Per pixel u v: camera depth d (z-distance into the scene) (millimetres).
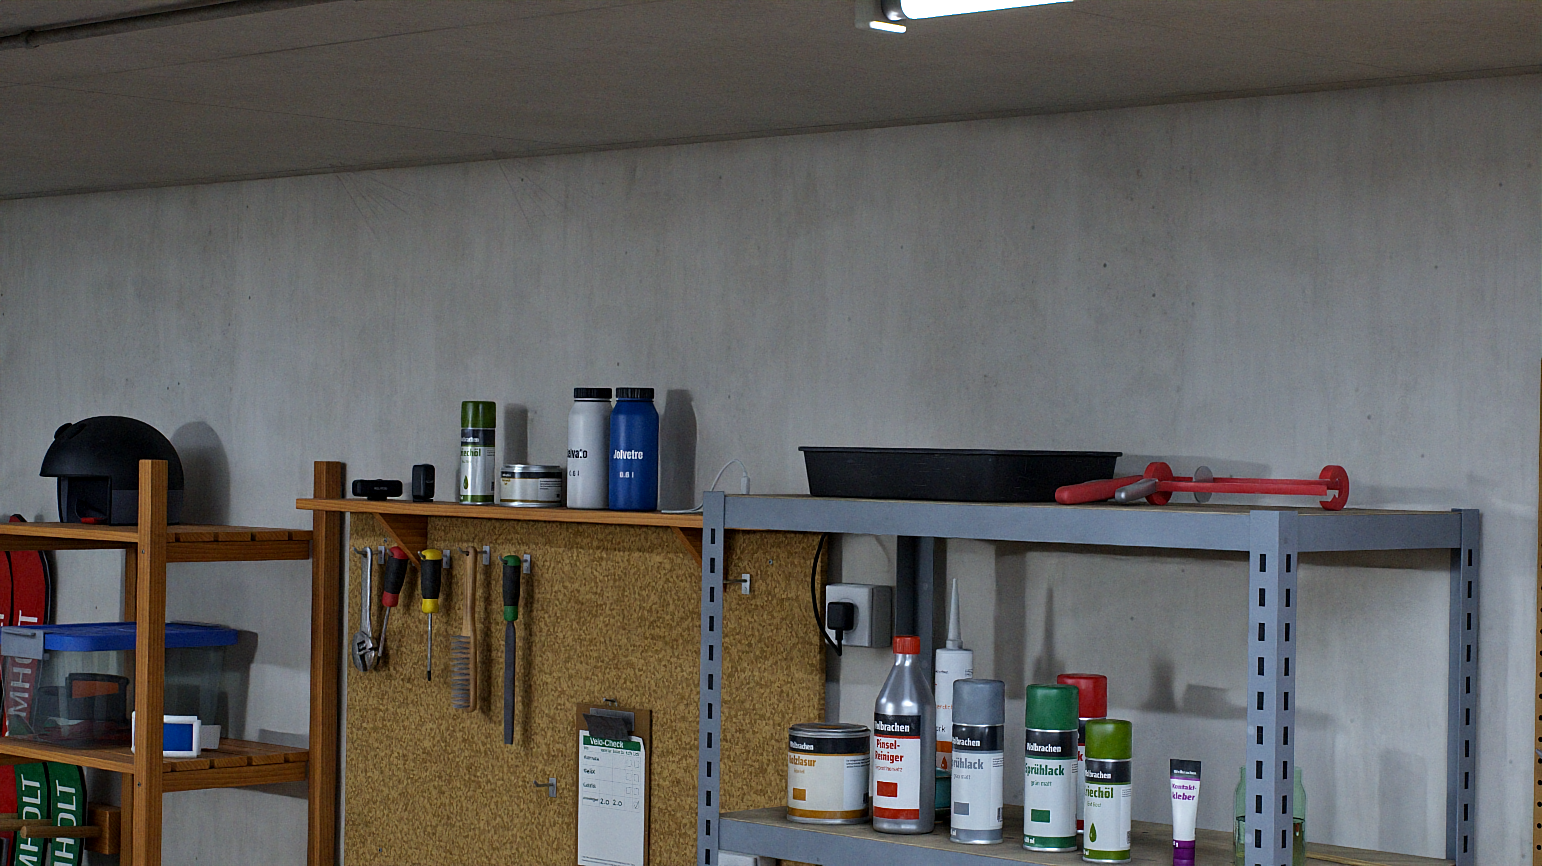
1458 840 3543
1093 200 4007
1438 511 3581
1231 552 3843
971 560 4149
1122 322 3971
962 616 4159
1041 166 4070
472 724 4835
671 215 4577
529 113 4165
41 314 5807
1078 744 3765
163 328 5519
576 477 4556
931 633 4169
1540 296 3538
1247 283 3831
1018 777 4085
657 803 4531
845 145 4325
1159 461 3925
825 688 4339
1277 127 3802
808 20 3200
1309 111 3769
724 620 4435
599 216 4691
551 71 3683
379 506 4828
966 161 4164
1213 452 3865
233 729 5351
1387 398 3684
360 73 3736
